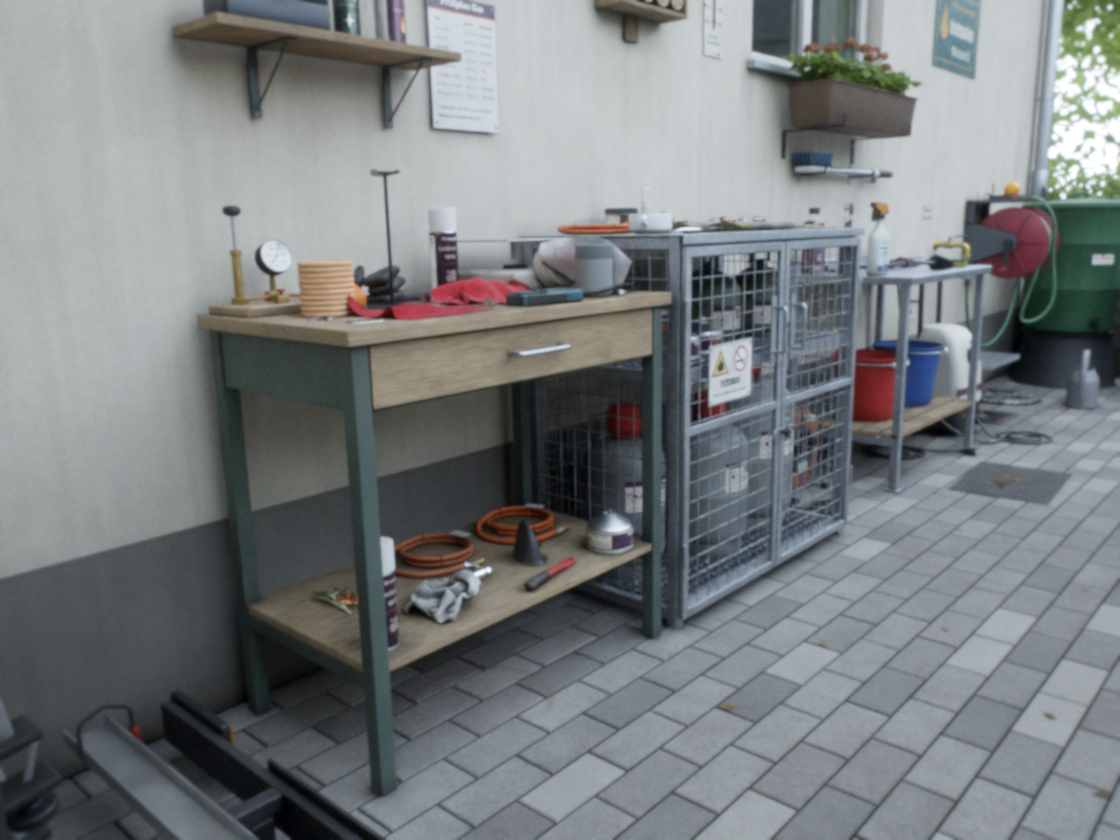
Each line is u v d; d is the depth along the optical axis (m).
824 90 3.160
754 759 1.724
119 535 1.729
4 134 1.502
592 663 2.115
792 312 2.482
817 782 1.651
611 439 2.468
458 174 2.241
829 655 2.129
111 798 1.647
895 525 3.018
